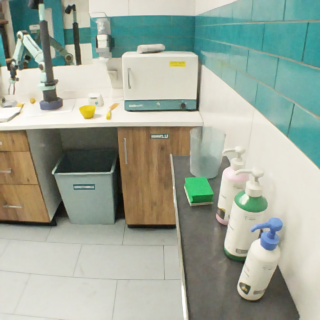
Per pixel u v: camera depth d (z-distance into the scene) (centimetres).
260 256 37.9
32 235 181.9
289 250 45.8
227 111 92.5
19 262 158.1
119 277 152.9
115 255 168.9
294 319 39.7
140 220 180.6
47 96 160.0
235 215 47.4
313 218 38.3
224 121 97.3
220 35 97.1
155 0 156.5
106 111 158.5
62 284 145.8
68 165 201.3
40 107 162.5
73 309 131.2
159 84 147.9
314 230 37.8
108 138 206.3
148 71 143.8
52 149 189.0
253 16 60.9
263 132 59.9
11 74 167.1
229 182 55.7
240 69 75.3
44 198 173.2
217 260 52.3
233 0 76.4
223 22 91.1
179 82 147.9
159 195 169.6
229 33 84.3
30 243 174.5
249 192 45.2
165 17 162.4
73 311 130.1
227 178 55.9
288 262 45.8
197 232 59.9
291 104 45.5
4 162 155.7
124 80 145.7
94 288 144.8
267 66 55.4
